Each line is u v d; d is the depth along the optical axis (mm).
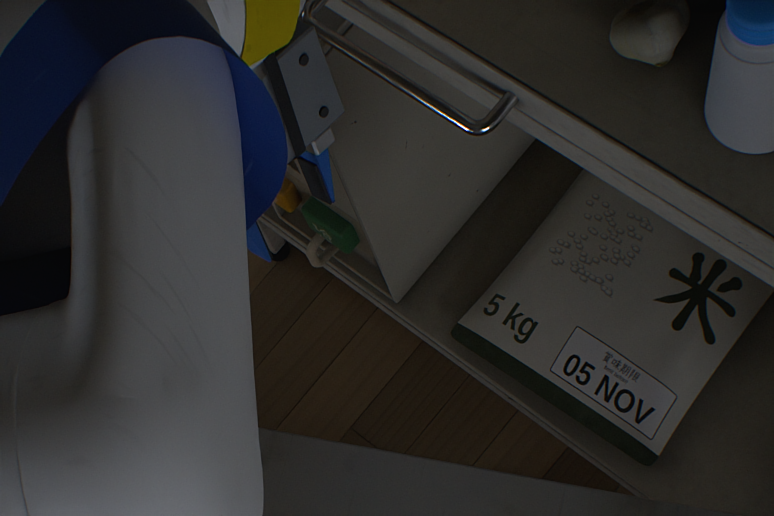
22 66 380
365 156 1459
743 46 816
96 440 336
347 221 1567
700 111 906
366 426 1821
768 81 827
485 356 1629
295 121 814
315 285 1907
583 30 947
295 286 1914
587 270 1588
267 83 794
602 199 1617
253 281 1933
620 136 914
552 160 1722
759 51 814
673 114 910
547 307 1596
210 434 354
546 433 1757
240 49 582
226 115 412
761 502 1524
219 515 354
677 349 1544
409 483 965
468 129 960
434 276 1710
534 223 1701
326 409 1843
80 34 373
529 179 1722
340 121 1388
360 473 976
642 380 1548
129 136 366
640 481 1564
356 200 1495
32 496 339
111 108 367
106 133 364
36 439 340
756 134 869
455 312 1688
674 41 896
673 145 903
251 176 445
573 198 1636
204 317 366
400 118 1469
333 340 1873
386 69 990
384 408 1823
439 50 989
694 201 895
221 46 386
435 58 1031
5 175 378
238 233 403
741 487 1535
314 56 808
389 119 1454
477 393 1798
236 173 412
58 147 386
